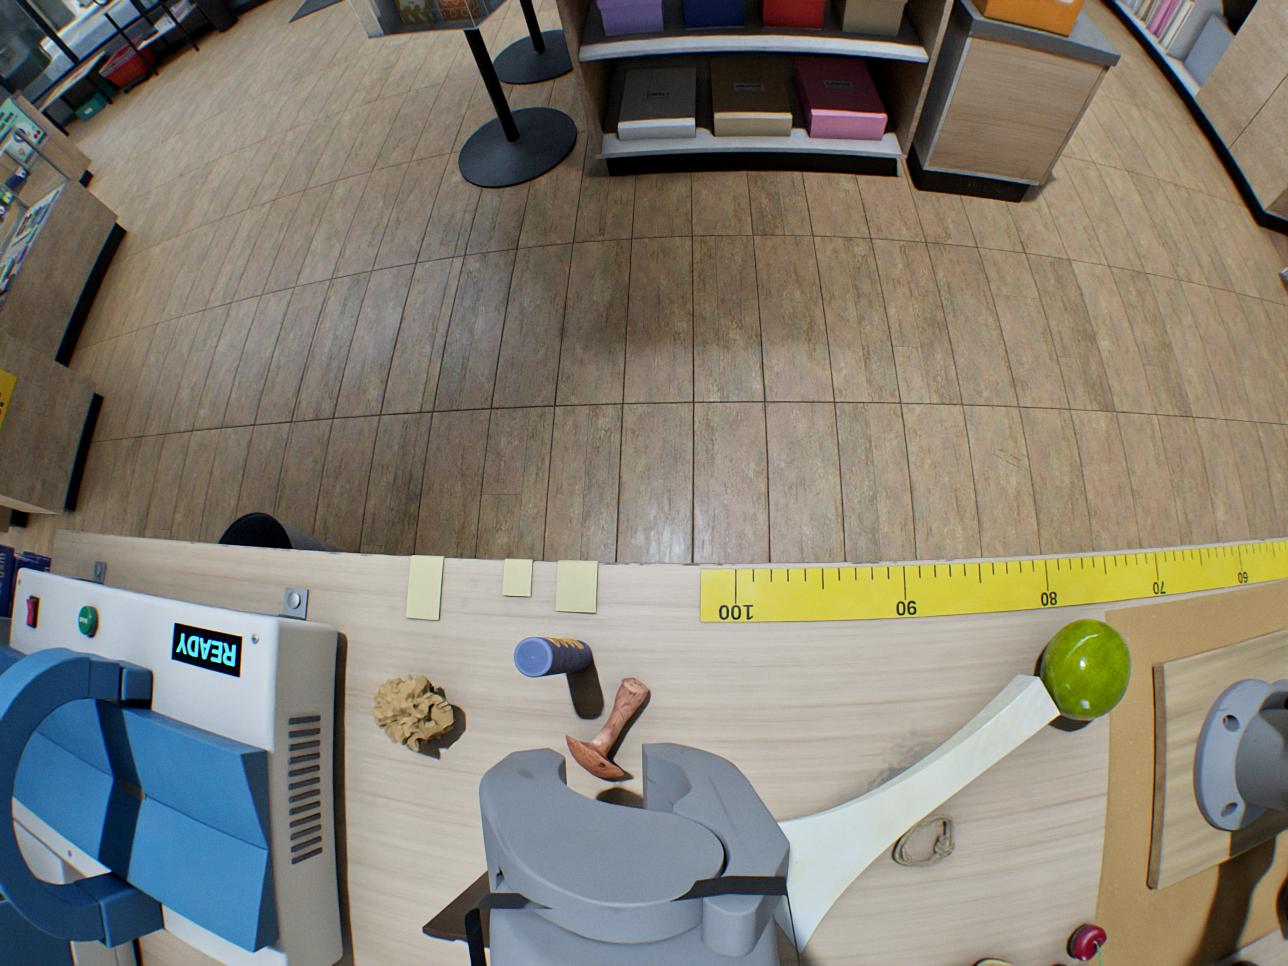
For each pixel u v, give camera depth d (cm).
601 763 26.7
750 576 31.8
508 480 132.2
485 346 143.5
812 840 26.7
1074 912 23.1
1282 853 20.2
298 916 23.1
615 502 128.0
